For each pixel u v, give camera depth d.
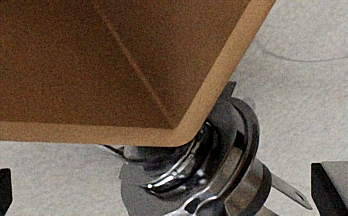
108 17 0.156
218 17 0.126
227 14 0.124
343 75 0.247
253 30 0.123
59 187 0.238
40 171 0.231
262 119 0.248
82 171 0.237
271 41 0.228
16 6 0.150
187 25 0.133
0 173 0.179
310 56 0.237
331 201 0.157
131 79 0.141
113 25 0.154
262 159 0.260
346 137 0.267
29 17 0.148
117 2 0.153
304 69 0.240
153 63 0.141
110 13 0.155
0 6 0.148
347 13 0.231
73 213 0.247
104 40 0.150
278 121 0.251
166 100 0.136
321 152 0.268
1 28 0.141
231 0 0.124
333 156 0.272
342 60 0.243
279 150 0.260
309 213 0.288
